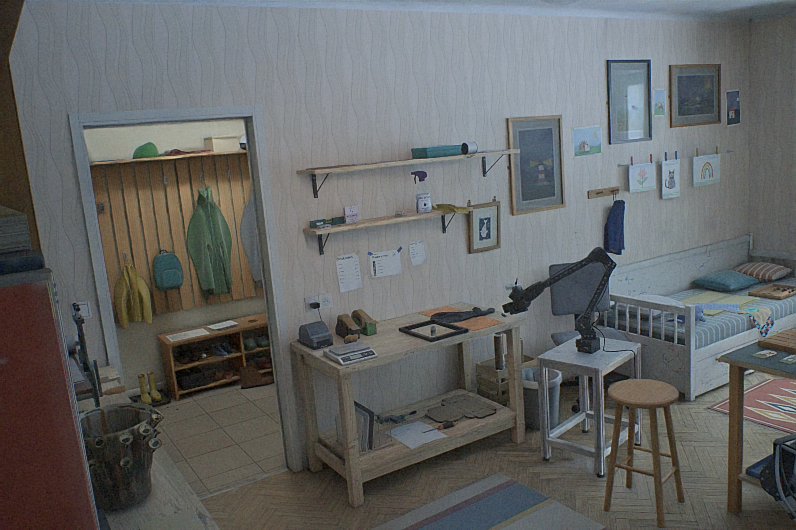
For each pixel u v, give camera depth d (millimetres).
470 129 4310
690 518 3133
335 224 3836
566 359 3620
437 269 4294
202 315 5583
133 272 5191
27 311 300
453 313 4065
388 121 3991
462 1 4067
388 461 3553
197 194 5436
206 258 5400
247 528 3363
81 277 3209
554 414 4184
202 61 3394
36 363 299
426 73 4092
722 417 4149
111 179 5086
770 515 3099
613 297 4837
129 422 2052
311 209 3795
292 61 3641
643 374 4729
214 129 5468
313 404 3837
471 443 4092
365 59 3868
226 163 5550
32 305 301
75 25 3078
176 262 5273
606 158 4987
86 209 3178
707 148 5605
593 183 4944
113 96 3196
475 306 4266
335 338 3818
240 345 5446
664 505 3258
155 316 5385
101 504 1894
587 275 4708
